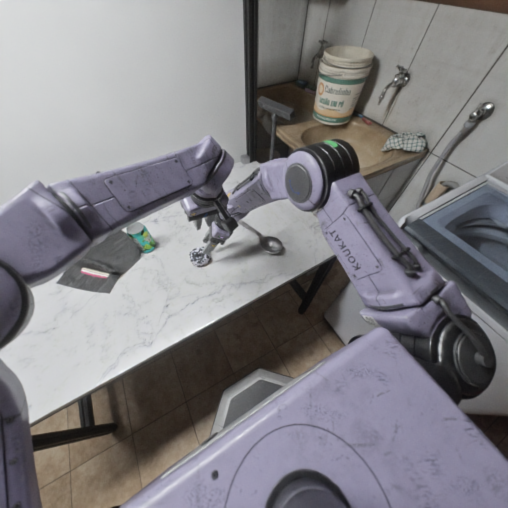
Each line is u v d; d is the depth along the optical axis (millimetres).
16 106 630
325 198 294
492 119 841
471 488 160
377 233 263
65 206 203
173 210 959
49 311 695
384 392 194
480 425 1134
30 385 579
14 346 635
